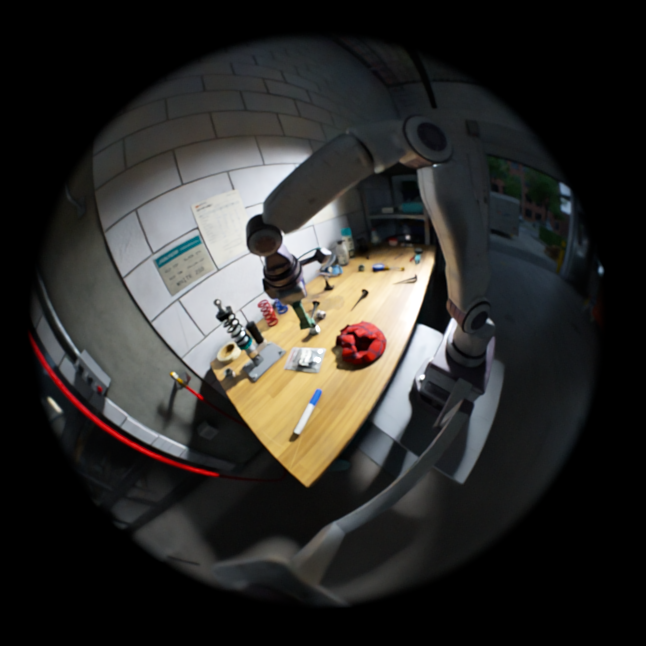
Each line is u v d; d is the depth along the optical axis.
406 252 0.975
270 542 0.341
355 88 0.528
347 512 0.526
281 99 0.333
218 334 0.632
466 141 1.039
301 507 0.599
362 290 0.683
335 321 0.609
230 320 0.417
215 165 0.378
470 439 0.257
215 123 0.251
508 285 1.477
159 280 0.394
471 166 1.469
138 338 0.363
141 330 0.371
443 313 1.593
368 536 0.337
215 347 0.631
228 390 0.470
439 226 0.158
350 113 0.696
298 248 0.840
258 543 0.318
